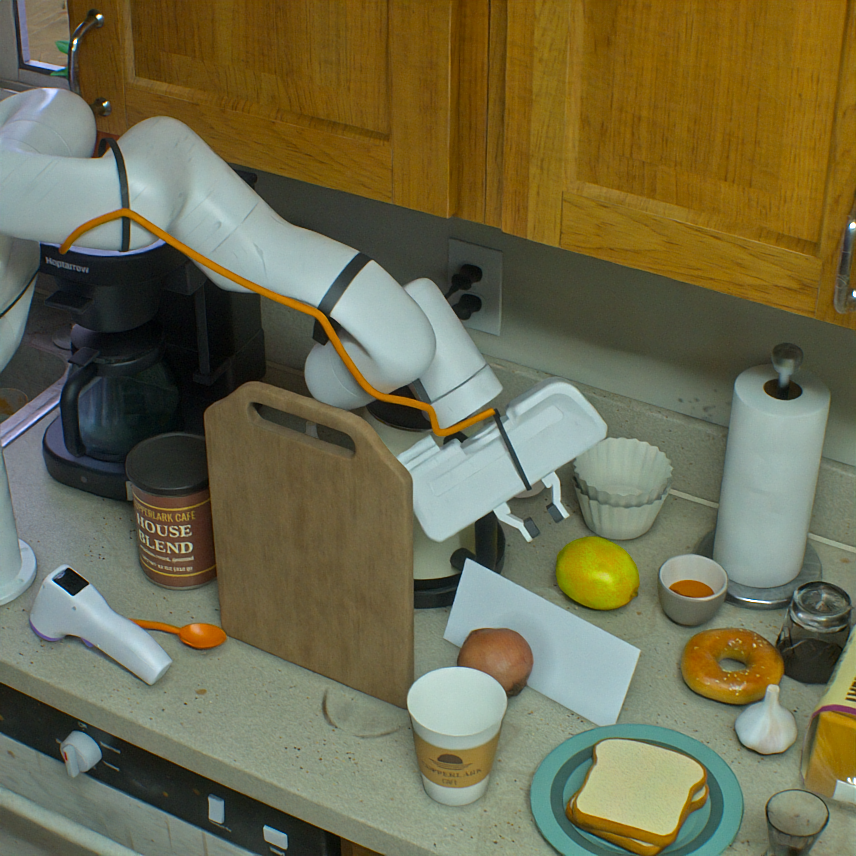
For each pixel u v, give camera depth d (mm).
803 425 1708
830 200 1348
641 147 1411
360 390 1550
